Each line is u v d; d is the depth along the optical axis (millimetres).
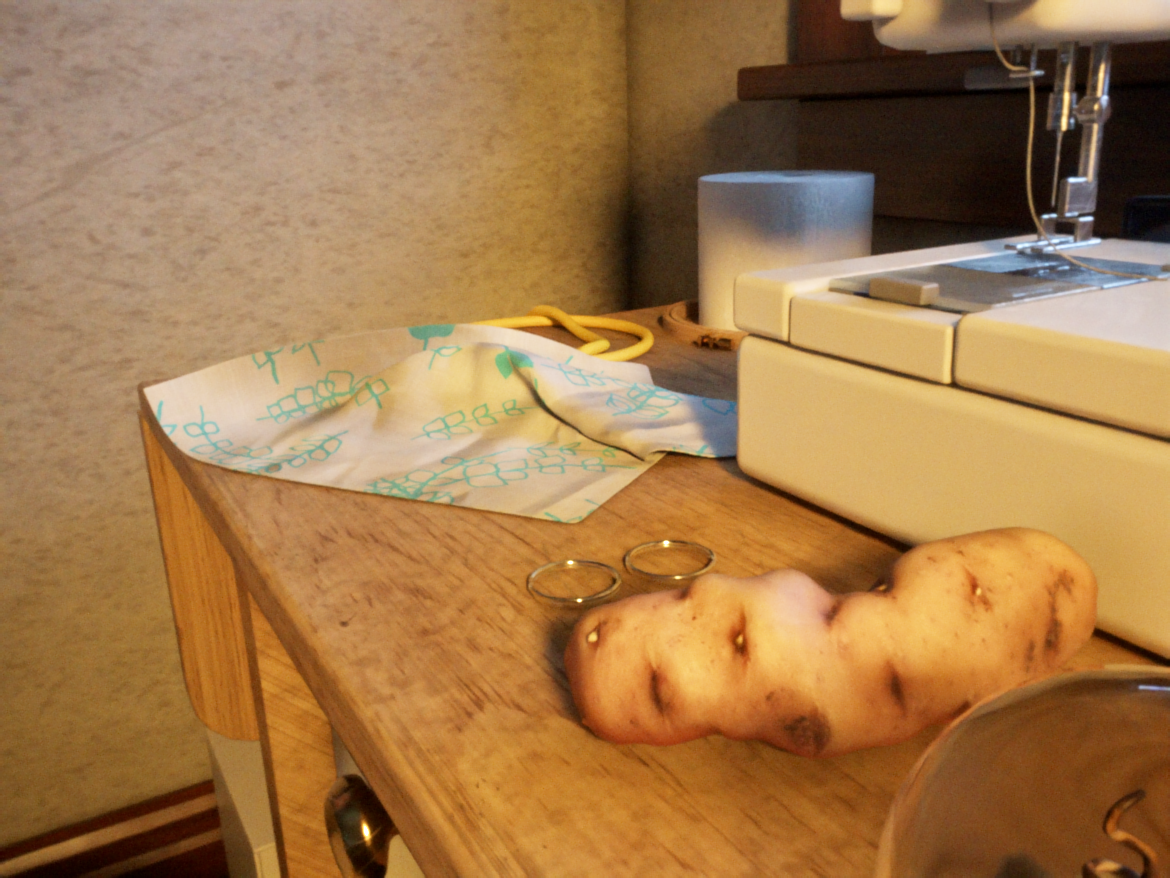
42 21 816
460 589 332
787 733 227
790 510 387
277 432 503
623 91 1086
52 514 909
